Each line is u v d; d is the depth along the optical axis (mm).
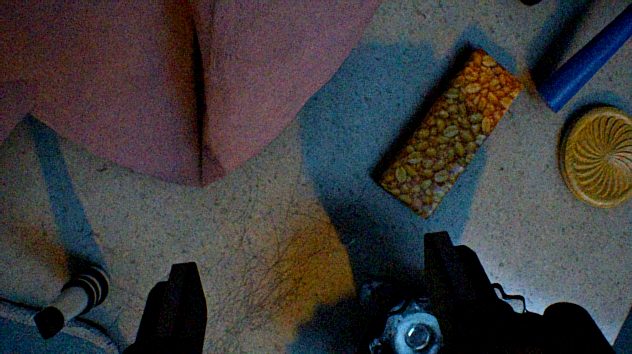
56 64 341
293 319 413
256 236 407
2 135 354
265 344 412
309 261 412
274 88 335
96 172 391
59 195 389
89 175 391
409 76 413
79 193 391
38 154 385
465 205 424
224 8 309
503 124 424
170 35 372
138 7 336
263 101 337
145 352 141
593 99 432
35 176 386
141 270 399
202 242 403
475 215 425
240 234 406
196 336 171
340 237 414
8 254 386
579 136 424
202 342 178
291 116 361
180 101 383
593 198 426
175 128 383
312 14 326
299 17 322
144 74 368
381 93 412
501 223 428
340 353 419
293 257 411
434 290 178
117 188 394
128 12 334
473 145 407
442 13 414
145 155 381
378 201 416
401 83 413
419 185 404
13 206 385
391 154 415
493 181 425
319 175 410
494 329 139
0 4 304
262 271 409
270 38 319
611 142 426
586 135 424
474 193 424
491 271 429
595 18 429
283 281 411
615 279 443
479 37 418
